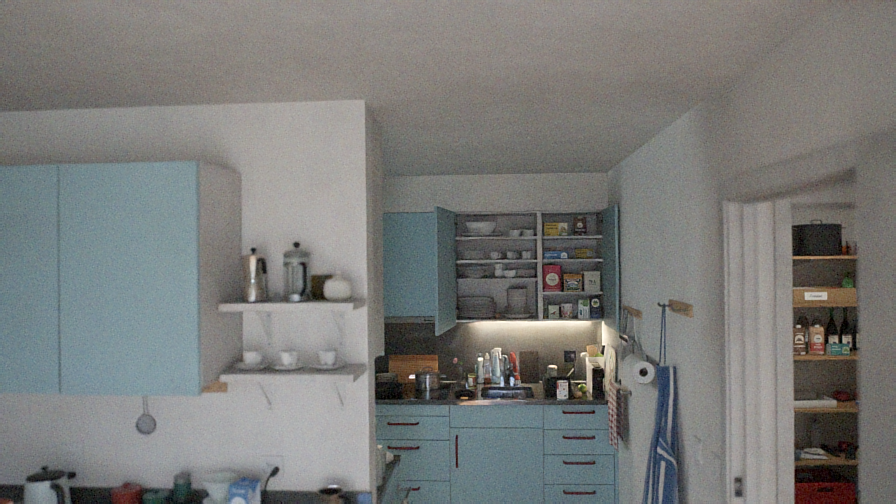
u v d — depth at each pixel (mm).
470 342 4830
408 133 2966
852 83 1373
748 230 2118
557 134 3033
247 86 2112
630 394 3735
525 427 4204
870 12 1299
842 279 4687
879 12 1268
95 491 2352
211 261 2092
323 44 1705
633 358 3206
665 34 1655
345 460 2316
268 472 2332
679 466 2749
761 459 2354
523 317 4590
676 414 2761
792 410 2344
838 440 4679
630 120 2729
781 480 2345
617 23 1573
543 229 4584
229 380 2119
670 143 2838
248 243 2344
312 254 2329
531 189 4493
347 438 2316
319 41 1681
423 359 4825
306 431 2325
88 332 2014
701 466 2448
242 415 2340
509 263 4821
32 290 2027
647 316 3320
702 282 2418
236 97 2255
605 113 2588
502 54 1811
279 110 2341
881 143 1250
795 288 4647
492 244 4830
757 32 1642
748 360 2115
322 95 2246
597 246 4749
